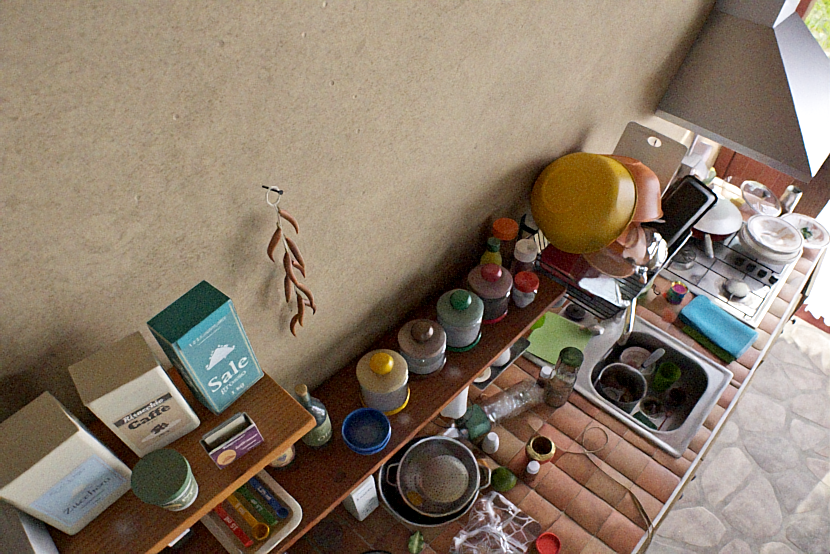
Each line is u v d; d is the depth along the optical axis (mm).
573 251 1238
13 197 451
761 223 2075
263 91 592
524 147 1139
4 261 476
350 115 716
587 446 1566
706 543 2203
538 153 1205
